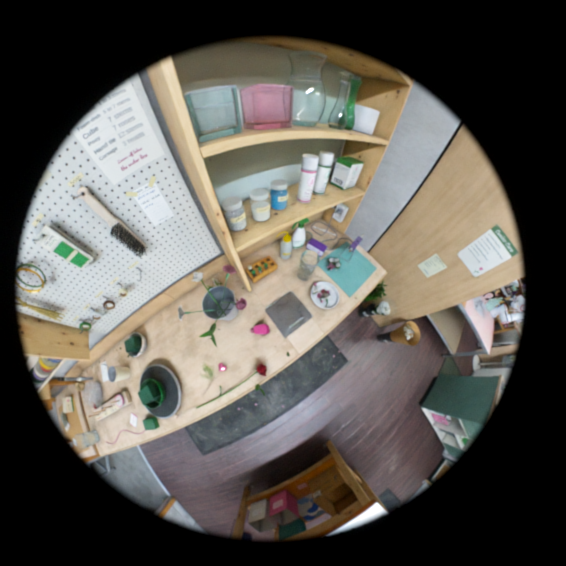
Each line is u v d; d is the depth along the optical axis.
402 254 0.844
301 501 0.526
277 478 0.800
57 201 0.110
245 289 0.770
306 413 1.138
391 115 0.241
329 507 0.410
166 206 0.353
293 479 0.685
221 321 0.696
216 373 0.586
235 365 0.603
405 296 0.981
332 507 0.420
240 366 0.601
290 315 0.697
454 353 0.998
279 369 0.593
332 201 0.536
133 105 0.097
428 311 0.810
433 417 0.793
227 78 0.146
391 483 0.552
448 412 0.576
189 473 0.773
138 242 0.351
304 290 0.757
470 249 0.382
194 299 0.752
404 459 0.687
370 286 0.754
